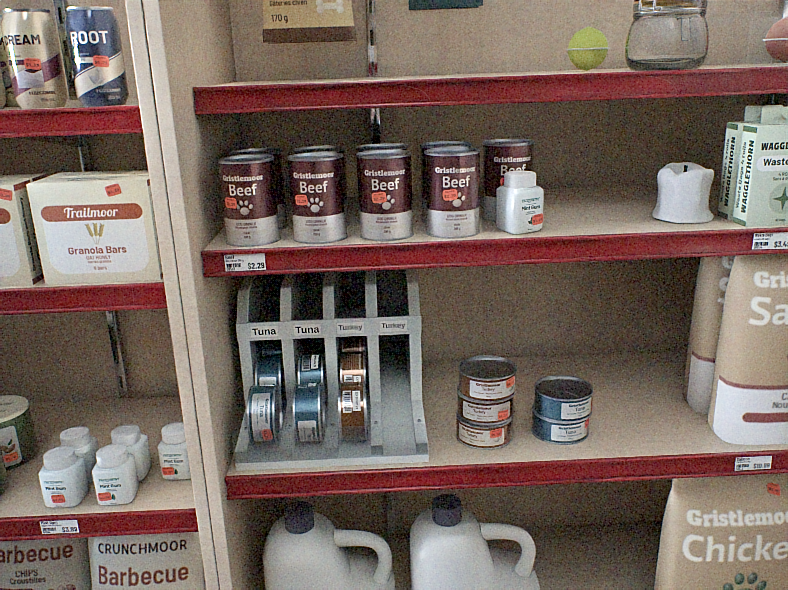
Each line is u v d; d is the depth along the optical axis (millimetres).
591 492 1503
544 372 1306
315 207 929
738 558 1096
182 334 906
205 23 1008
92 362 1375
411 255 937
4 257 933
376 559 1211
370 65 1207
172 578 1141
